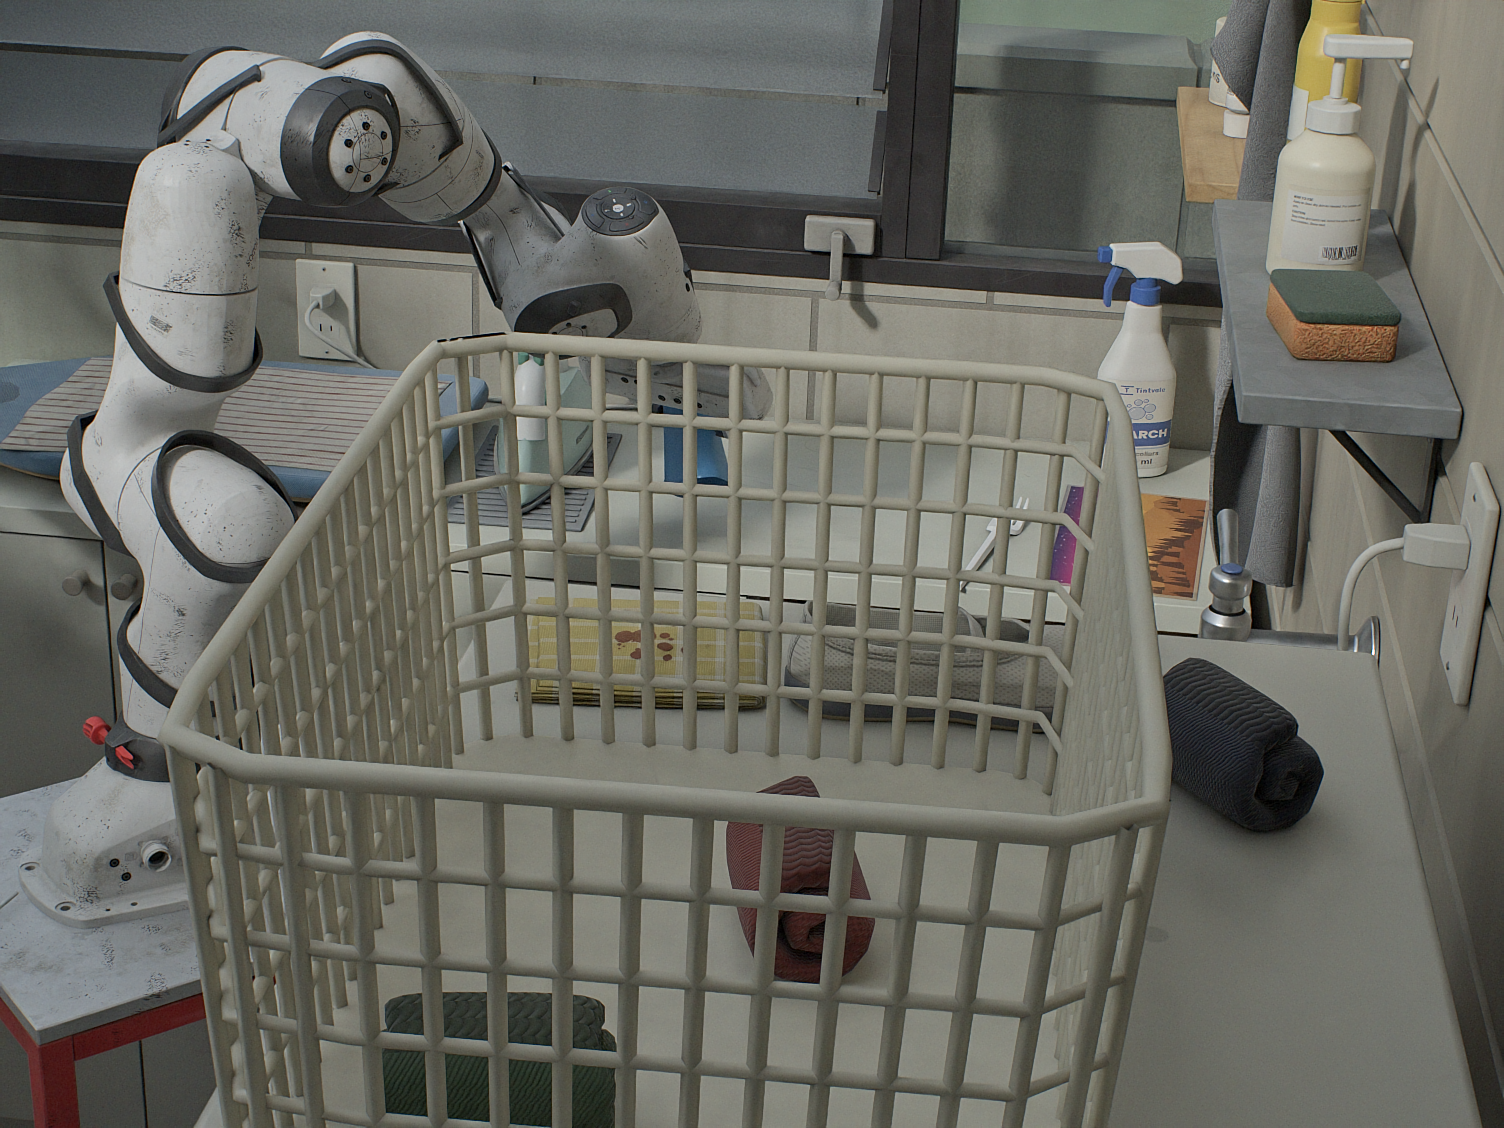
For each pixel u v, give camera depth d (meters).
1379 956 1.034
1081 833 0.718
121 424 2.038
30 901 2.127
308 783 0.734
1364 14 2.145
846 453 2.809
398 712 1.046
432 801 0.736
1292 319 1.541
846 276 2.838
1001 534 1.123
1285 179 1.667
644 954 1.008
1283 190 1.671
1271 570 2.205
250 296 2.011
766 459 2.783
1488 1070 1.235
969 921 0.734
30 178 2.927
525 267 2.334
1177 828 1.128
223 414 2.717
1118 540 0.956
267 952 0.861
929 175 2.783
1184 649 1.307
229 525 1.979
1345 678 1.281
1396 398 1.477
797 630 1.148
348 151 1.969
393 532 1.036
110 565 2.596
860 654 1.148
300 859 0.751
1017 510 1.117
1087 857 0.937
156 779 2.109
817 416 2.913
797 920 0.976
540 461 2.617
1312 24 1.744
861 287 2.845
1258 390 1.481
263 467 2.054
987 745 1.160
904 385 2.884
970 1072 0.940
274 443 2.640
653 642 1.159
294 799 0.741
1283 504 2.191
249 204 1.990
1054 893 0.727
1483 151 1.478
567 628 1.160
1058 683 1.129
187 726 0.761
